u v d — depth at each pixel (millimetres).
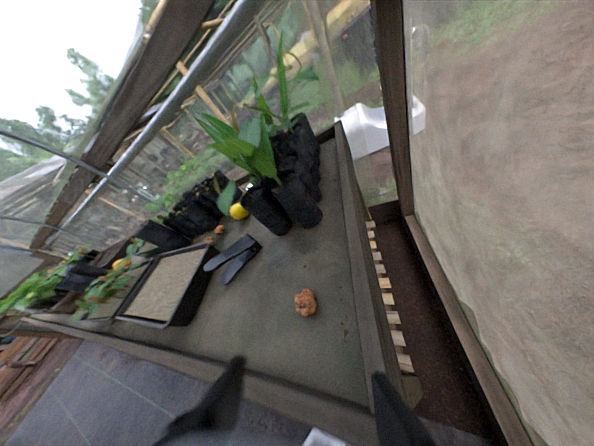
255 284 406
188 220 709
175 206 815
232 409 95
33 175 6605
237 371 101
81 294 1193
